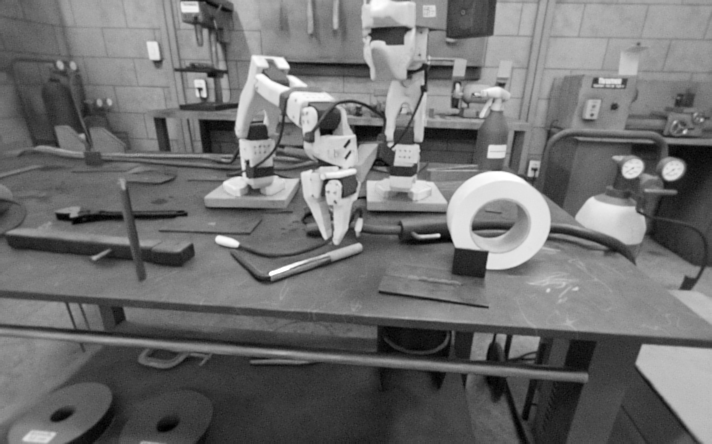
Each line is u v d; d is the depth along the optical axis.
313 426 0.948
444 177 0.897
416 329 1.158
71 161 0.992
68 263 0.456
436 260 0.491
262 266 0.462
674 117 2.203
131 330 1.287
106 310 1.290
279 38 2.594
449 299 0.395
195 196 0.728
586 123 2.260
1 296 0.400
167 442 0.837
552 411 0.510
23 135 2.457
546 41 2.461
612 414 0.447
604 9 2.394
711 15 2.359
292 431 0.933
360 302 0.392
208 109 2.291
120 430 0.923
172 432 0.861
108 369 1.113
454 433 0.940
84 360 1.145
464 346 1.222
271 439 0.911
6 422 0.935
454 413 0.998
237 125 0.596
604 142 2.178
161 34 2.667
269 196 0.666
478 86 2.271
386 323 0.372
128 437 0.846
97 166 0.914
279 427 0.943
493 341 1.214
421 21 0.348
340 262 0.478
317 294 0.405
